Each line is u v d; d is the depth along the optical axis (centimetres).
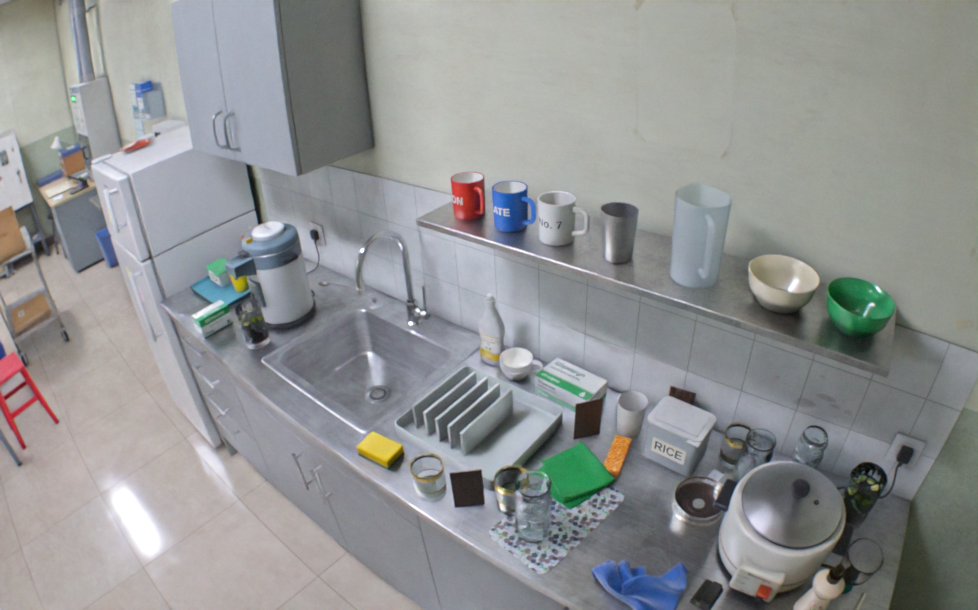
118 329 354.3
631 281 108.9
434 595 156.5
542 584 103.5
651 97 113.6
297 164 154.2
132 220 192.4
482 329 162.5
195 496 228.6
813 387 115.0
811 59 88.6
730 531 97.7
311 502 191.4
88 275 434.2
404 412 150.8
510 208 126.6
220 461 249.6
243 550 204.7
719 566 102.3
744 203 110.3
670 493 121.6
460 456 135.7
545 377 152.1
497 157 146.9
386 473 131.6
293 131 149.7
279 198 227.7
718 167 110.8
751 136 103.3
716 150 109.5
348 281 214.4
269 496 232.2
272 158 160.3
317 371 188.1
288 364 177.4
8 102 417.1
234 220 233.3
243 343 180.4
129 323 361.1
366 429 144.7
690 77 106.1
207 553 201.0
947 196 80.6
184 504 223.6
